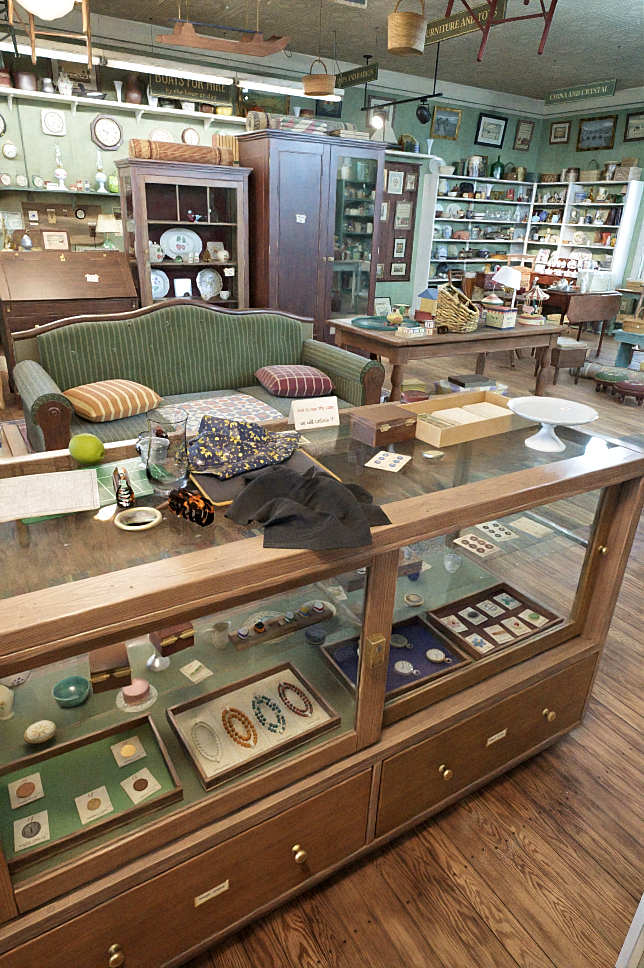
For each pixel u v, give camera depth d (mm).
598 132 8580
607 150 8553
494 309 3882
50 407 2465
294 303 5186
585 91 6563
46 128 6051
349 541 956
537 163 9543
